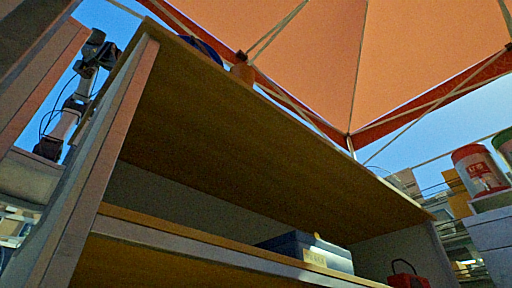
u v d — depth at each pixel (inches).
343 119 112.19
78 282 25.11
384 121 105.39
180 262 20.69
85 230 13.15
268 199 45.95
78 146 23.09
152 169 38.75
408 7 85.12
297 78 95.62
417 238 53.78
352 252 62.38
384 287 29.49
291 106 95.53
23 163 32.77
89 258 19.74
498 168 66.61
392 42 91.82
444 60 90.81
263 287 27.47
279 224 52.61
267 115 30.64
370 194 44.97
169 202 38.99
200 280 25.03
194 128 32.19
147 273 23.03
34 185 38.70
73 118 45.98
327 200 46.43
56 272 11.73
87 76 43.43
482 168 67.15
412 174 89.84
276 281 25.57
